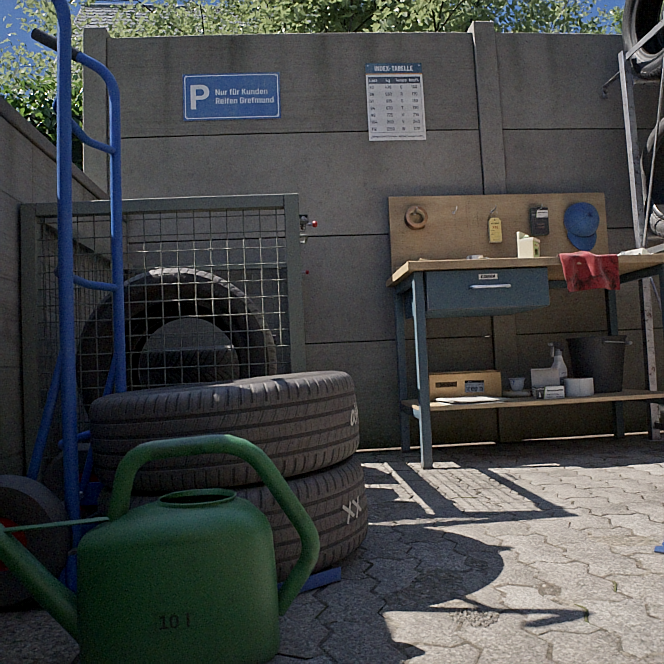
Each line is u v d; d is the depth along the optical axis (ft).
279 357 10.306
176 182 10.351
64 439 4.132
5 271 5.736
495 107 10.702
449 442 10.406
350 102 10.607
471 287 8.366
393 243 10.257
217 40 10.522
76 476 4.144
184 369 7.855
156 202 6.118
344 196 10.514
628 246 10.783
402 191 10.581
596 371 9.382
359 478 4.595
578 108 10.860
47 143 6.777
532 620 3.415
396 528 5.489
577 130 10.837
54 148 6.987
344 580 4.232
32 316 5.979
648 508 5.663
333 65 10.623
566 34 10.922
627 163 10.863
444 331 10.499
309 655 3.138
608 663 2.871
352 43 10.665
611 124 10.883
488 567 4.346
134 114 10.367
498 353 10.477
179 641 2.912
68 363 4.160
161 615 2.905
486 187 10.616
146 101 10.391
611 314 10.291
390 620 3.534
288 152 10.495
